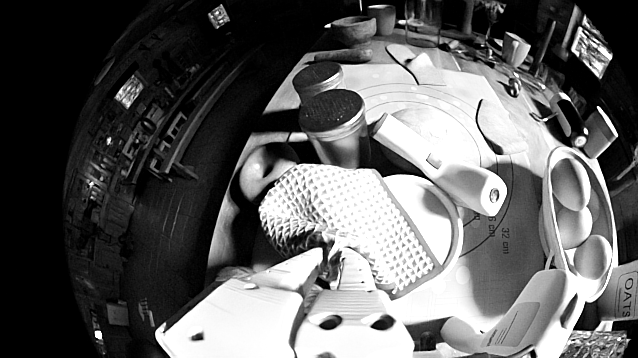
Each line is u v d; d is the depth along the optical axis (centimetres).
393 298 15.8
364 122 17.7
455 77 29.7
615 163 33.6
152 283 119.8
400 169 23.4
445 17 229.1
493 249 18.5
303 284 7.9
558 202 17.5
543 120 22.9
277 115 30.9
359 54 31.4
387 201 18.8
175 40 149.0
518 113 25.2
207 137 179.4
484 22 148.8
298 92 20.0
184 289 113.4
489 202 14.8
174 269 121.8
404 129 16.8
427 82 28.8
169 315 104.7
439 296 17.8
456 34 36.5
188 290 112.8
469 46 36.7
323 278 16.1
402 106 27.4
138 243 146.7
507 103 26.3
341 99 16.6
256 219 23.7
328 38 44.7
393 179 19.7
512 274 17.0
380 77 31.2
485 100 26.1
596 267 7.8
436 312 17.2
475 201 15.2
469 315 16.5
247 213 24.3
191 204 144.1
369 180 18.6
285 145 22.4
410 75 30.7
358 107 16.0
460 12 201.8
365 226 17.5
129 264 138.4
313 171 16.7
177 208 147.1
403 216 18.5
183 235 133.0
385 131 16.7
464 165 16.9
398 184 19.9
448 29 40.6
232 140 163.9
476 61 32.7
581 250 11.0
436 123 20.5
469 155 23.0
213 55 144.9
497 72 30.7
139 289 119.3
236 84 223.7
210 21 194.2
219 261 22.3
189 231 133.2
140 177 211.1
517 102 26.4
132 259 139.9
